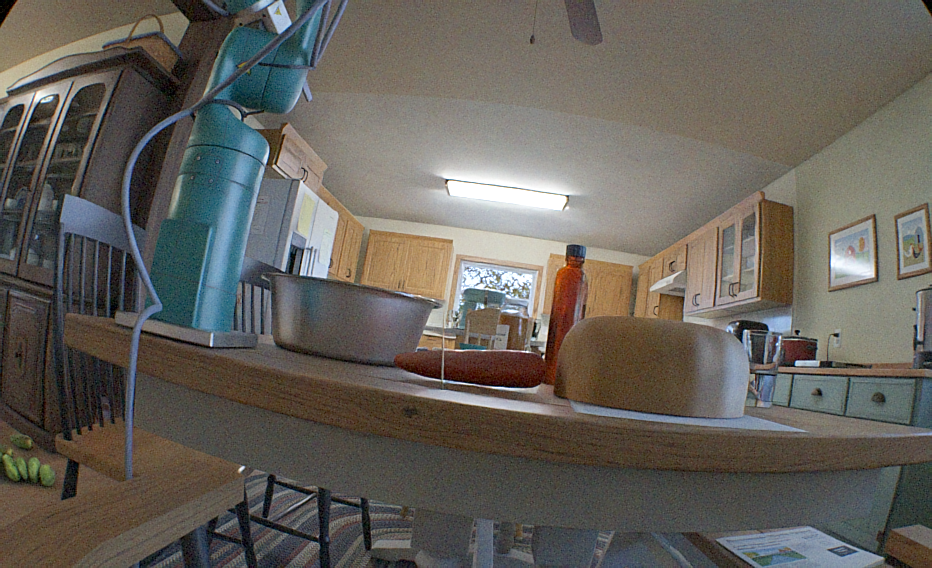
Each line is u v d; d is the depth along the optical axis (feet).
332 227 13.106
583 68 8.265
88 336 1.158
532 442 1.071
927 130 4.730
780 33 5.503
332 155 15.004
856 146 7.080
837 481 1.214
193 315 1.265
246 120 11.871
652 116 9.496
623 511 1.257
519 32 7.475
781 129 8.339
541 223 19.845
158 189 6.415
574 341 1.615
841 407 5.517
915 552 0.565
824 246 8.433
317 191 13.386
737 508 1.234
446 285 21.697
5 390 4.679
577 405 1.389
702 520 1.238
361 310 1.796
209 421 1.343
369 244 21.817
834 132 7.594
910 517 3.595
